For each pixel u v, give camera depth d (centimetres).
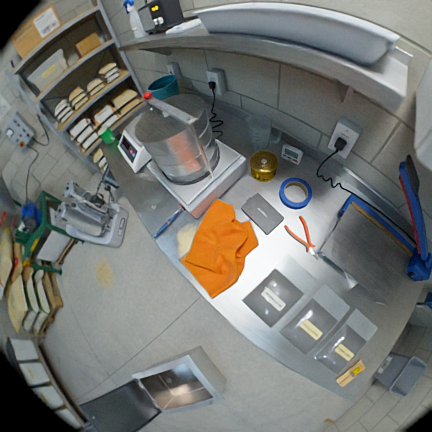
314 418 60.9
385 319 36.0
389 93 14.3
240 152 68.8
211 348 104.6
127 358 97.3
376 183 50.4
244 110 73.4
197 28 33.8
